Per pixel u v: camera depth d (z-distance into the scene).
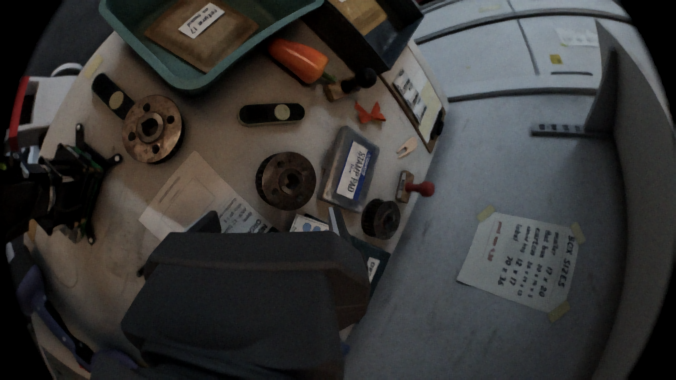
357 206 0.315
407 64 0.385
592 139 0.196
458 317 0.280
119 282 0.135
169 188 0.177
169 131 0.149
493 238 0.309
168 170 0.175
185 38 0.143
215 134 0.203
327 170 0.286
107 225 0.129
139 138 0.128
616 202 0.128
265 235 0.092
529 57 0.454
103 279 0.119
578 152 0.223
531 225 0.263
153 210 0.166
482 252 0.312
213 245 0.082
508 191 0.327
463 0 1.083
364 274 0.087
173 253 0.073
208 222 0.134
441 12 1.205
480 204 0.362
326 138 0.292
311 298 0.063
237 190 0.226
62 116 0.064
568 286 0.164
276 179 0.223
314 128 0.278
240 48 0.132
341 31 0.235
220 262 0.073
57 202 0.053
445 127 0.537
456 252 0.350
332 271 0.078
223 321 0.050
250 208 0.238
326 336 0.051
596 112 0.157
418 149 0.431
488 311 0.250
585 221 0.179
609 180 0.149
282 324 0.053
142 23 0.106
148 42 0.123
